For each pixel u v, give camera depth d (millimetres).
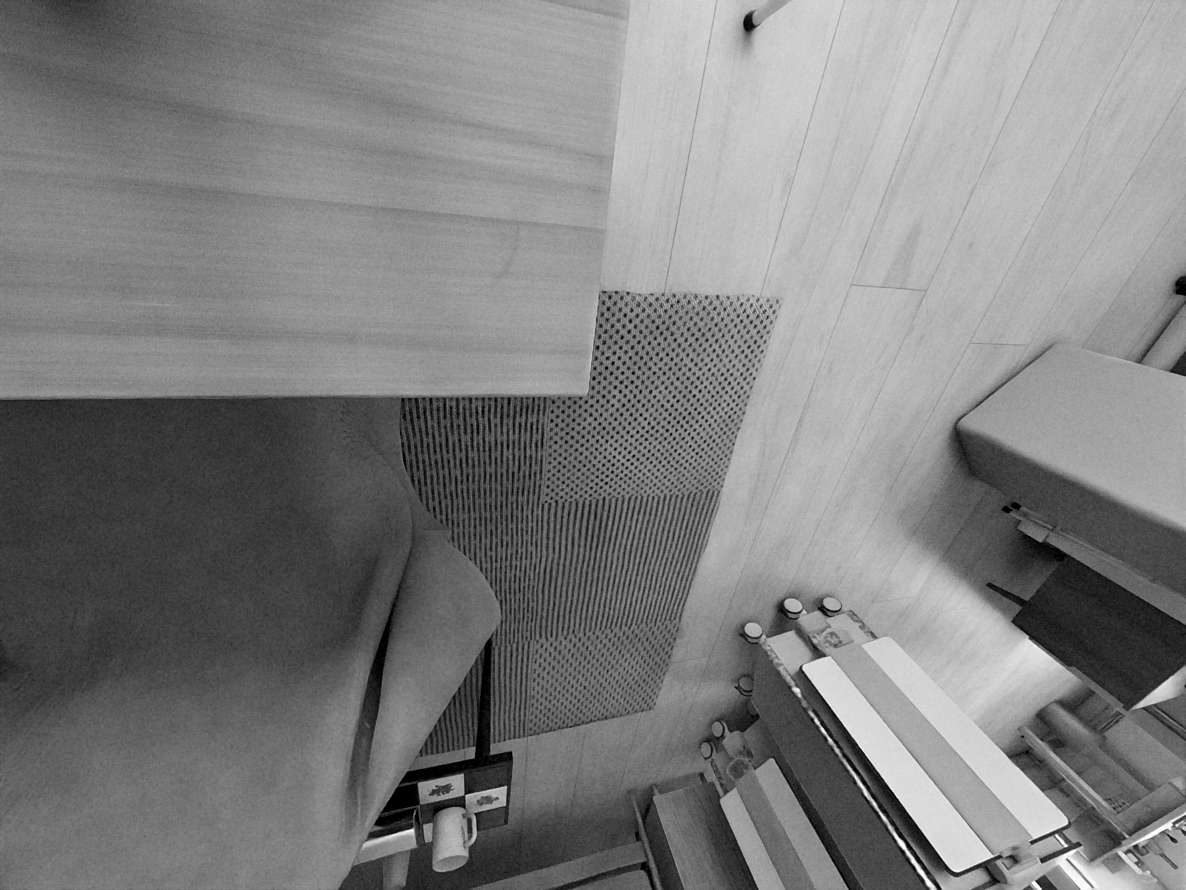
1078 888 3244
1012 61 946
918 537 1799
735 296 1062
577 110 198
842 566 1770
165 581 563
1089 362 1315
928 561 1914
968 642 2464
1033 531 1889
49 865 429
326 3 164
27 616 521
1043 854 1155
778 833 1754
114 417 466
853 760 1378
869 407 1361
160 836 460
